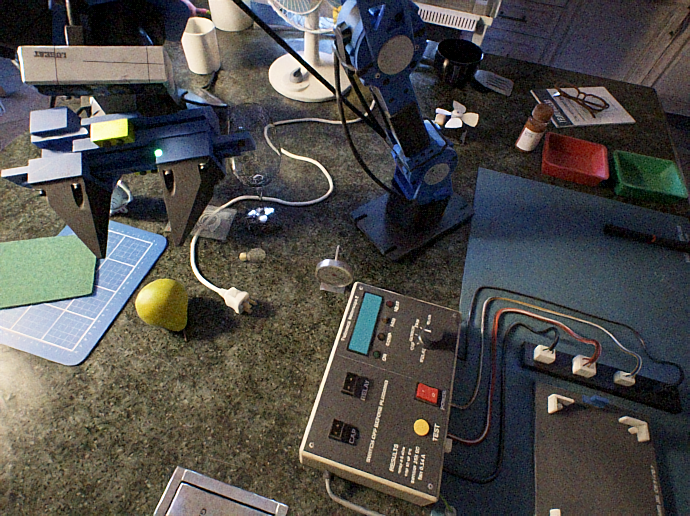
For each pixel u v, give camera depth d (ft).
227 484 1.606
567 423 1.803
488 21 4.960
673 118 8.508
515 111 3.268
